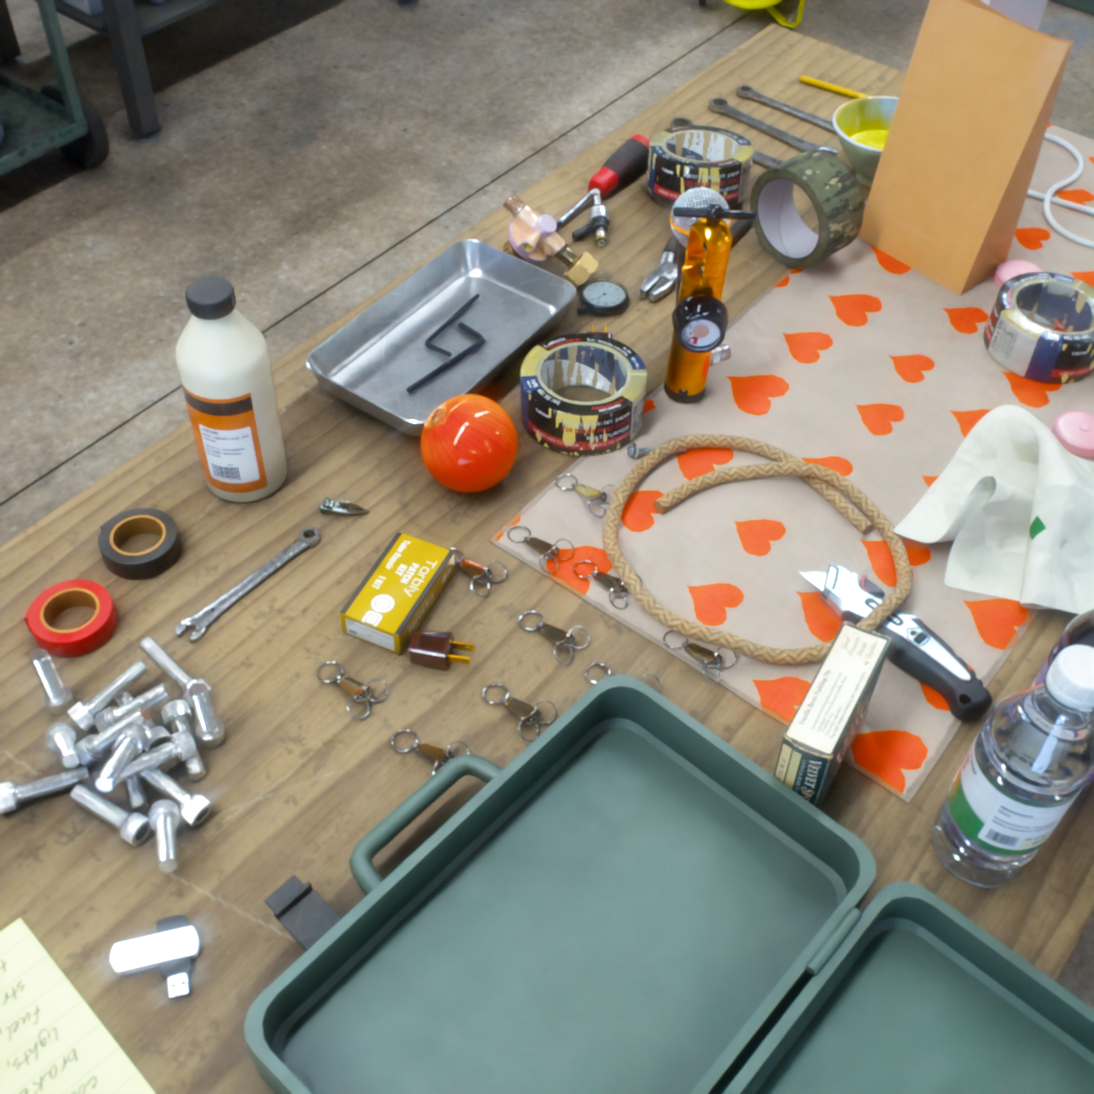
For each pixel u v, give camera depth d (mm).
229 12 3390
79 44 3243
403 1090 716
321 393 1115
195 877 805
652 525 1023
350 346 1123
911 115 1200
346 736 879
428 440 998
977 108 1154
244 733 878
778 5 3545
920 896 763
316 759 866
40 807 833
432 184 2878
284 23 3361
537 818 835
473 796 852
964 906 812
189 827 828
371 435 1082
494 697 906
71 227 2713
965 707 892
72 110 2668
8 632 928
